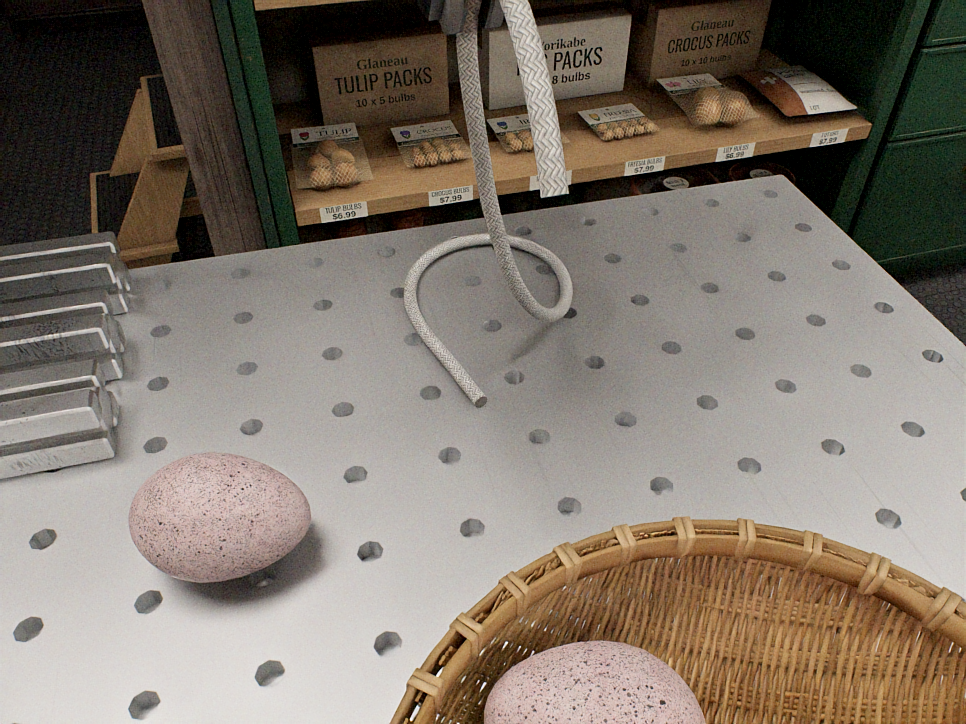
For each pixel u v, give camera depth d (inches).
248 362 19.33
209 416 17.96
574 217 24.10
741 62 68.59
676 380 18.93
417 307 20.43
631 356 19.54
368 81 59.96
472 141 13.94
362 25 60.31
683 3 64.09
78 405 15.99
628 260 22.49
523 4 9.32
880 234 72.28
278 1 44.32
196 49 45.98
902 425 18.08
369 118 61.91
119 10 125.47
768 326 20.42
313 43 57.67
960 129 66.38
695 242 23.17
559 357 19.49
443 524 15.86
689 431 17.74
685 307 20.96
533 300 17.76
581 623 12.86
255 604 14.54
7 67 117.24
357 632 14.15
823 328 20.38
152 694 13.44
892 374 19.14
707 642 13.04
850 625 12.50
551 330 20.24
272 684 13.93
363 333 20.10
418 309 20.38
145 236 68.67
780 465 17.04
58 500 16.22
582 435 17.63
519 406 18.27
